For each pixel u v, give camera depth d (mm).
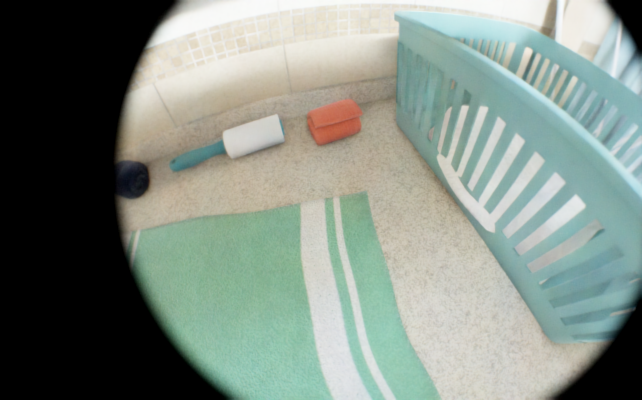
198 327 179
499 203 262
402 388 173
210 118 349
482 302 243
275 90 394
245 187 319
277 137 358
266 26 300
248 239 262
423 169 376
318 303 226
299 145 388
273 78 375
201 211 281
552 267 187
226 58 304
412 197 338
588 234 285
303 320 211
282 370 172
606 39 645
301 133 409
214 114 356
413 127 379
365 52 417
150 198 278
